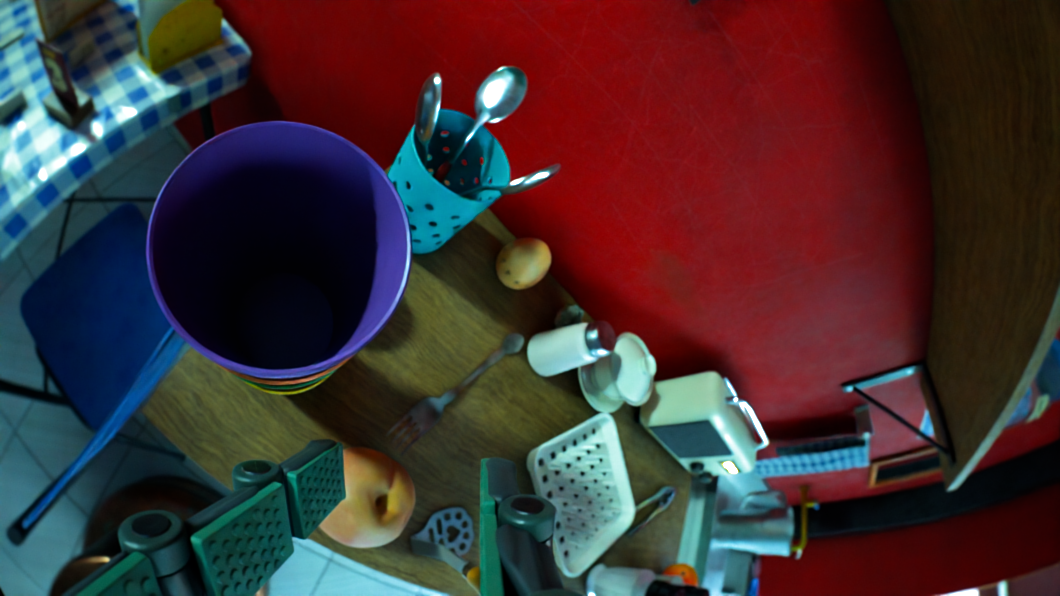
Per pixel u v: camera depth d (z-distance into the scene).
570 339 0.355
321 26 0.300
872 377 0.375
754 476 0.728
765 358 0.446
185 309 0.060
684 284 0.411
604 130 0.312
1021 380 0.081
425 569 0.227
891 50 0.141
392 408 0.269
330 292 0.161
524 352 0.401
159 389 0.133
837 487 0.691
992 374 0.123
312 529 0.073
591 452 0.418
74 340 0.196
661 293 0.436
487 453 0.319
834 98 0.197
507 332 0.393
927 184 0.189
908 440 0.437
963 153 0.115
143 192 0.547
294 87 0.384
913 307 0.275
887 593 0.445
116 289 0.278
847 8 0.140
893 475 0.537
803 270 0.325
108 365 0.242
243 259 0.115
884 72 0.156
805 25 0.169
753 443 0.502
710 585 0.574
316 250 0.140
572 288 0.491
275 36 0.320
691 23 0.210
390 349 0.287
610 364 0.402
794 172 0.260
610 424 0.440
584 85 0.285
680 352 0.506
